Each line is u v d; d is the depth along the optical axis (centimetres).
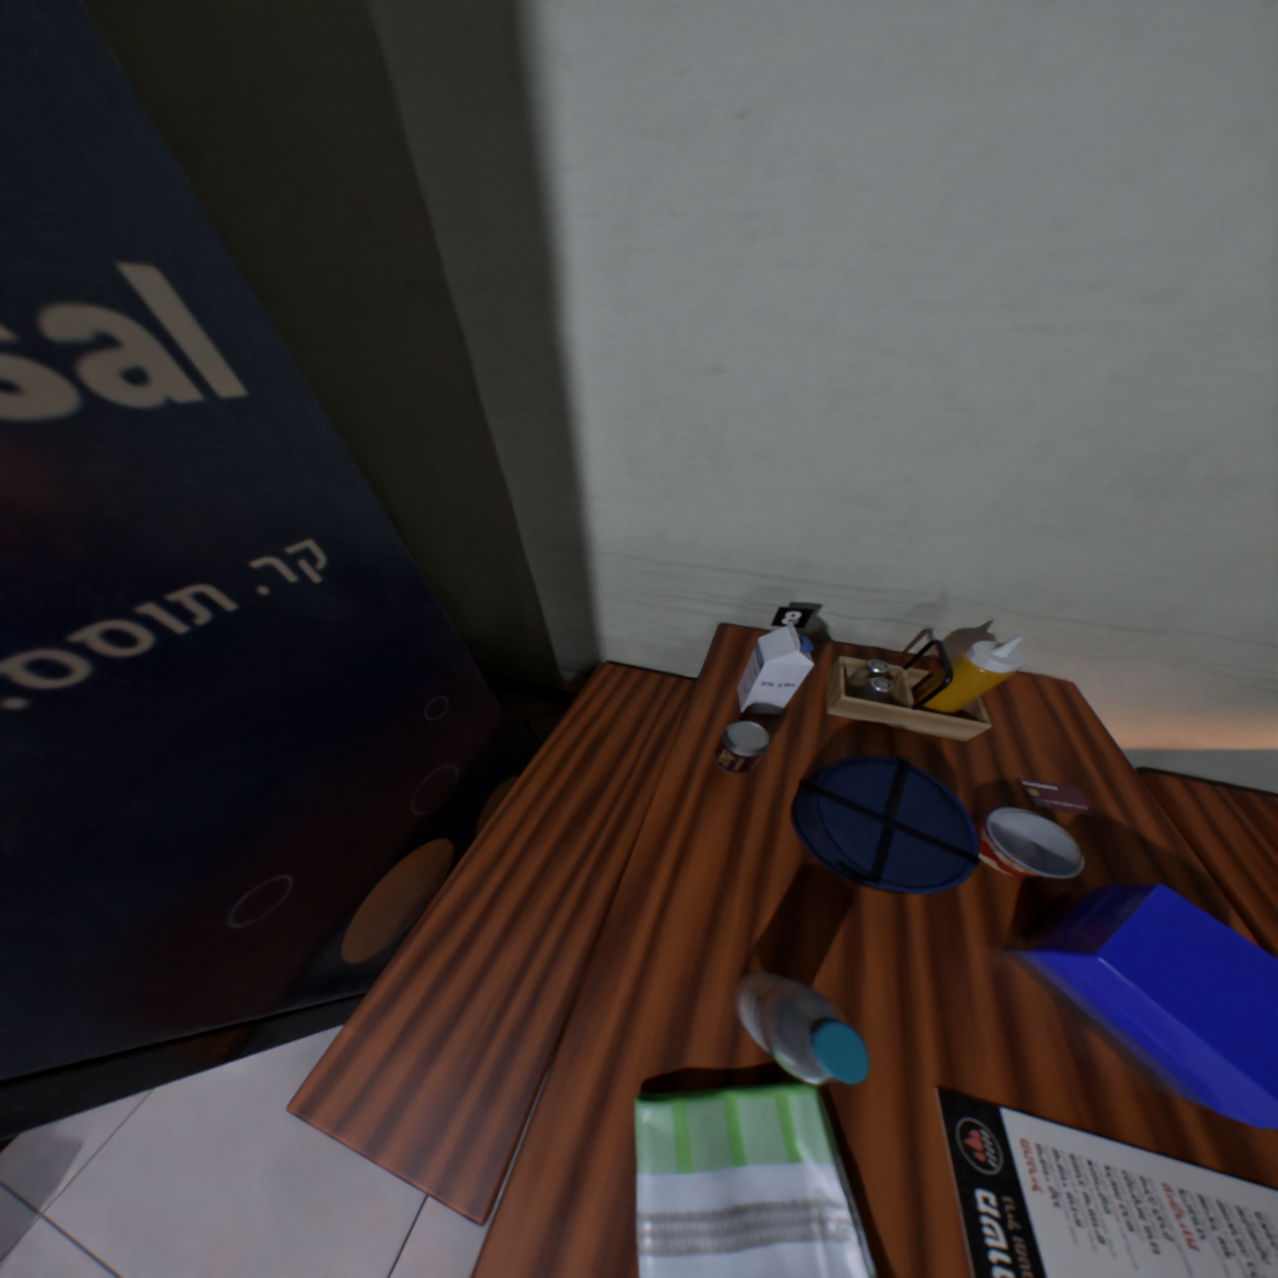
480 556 101.9
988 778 60.5
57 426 23.4
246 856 42.2
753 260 45.6
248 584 34.8
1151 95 31.9
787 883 48.8
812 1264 28.3
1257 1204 30.8
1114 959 34.5
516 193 46.7
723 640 87.3
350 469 39.9
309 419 35.2
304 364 72.3
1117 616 67.2
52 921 29.7
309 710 43.8
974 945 43.9
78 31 20.4
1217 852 76.4
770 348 51.6
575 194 45.4
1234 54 29.8
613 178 43.6
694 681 113.4
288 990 53.4
